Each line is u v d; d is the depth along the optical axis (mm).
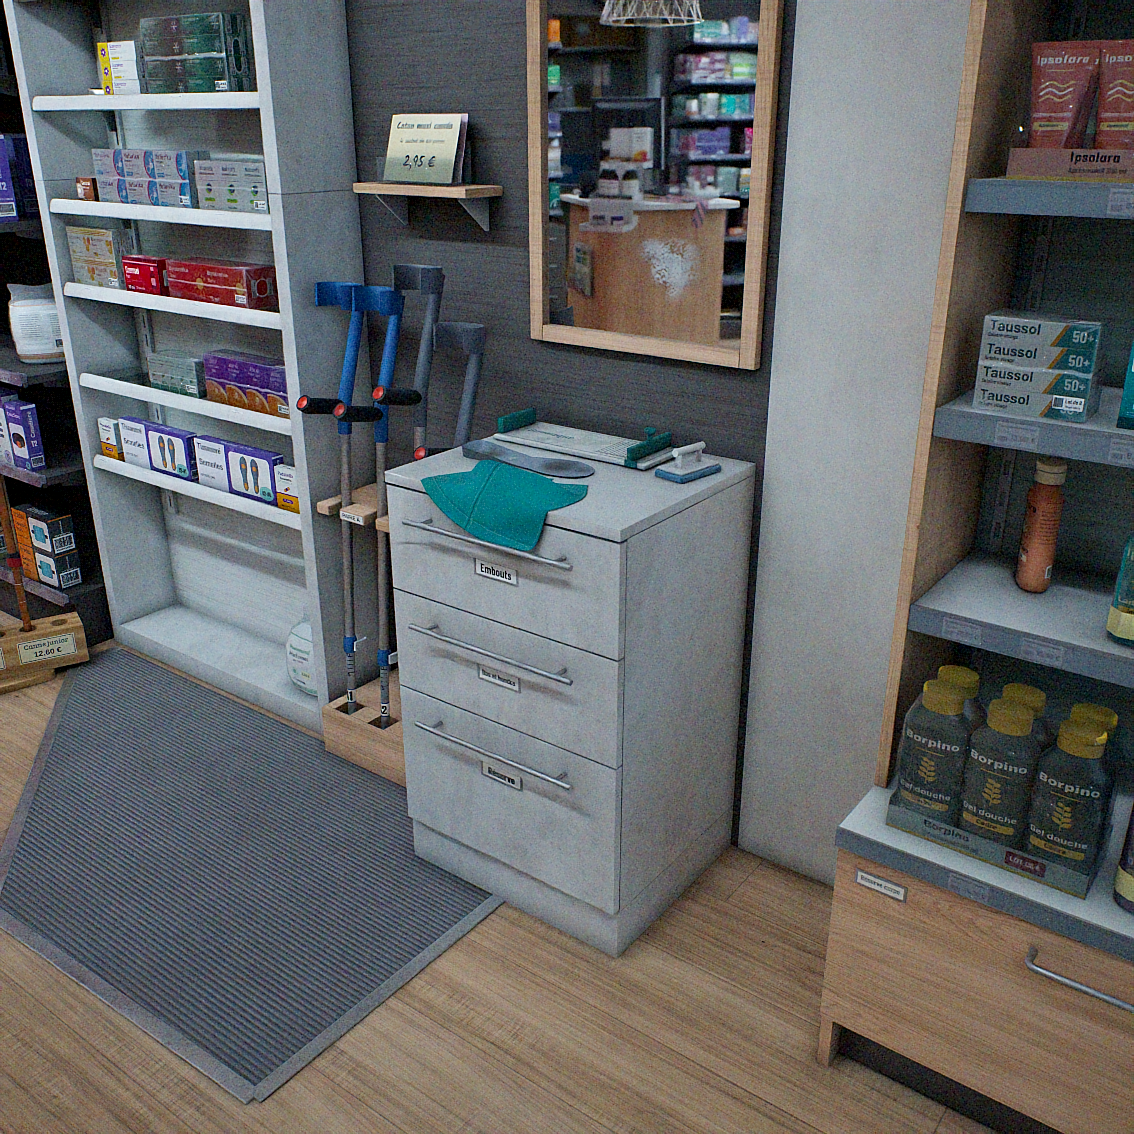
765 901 2110
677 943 2002
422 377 2179
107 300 2667
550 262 2084
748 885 2154
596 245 2011
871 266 1732
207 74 2262
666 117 1850
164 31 2300
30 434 2929
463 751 2026
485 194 2075
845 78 1668
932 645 1673
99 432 2938
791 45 1701
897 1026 1608
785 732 2106
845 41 1651
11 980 1916
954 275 1369
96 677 2948
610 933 1954
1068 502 1633
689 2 1765
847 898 1592
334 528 2505
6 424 2972
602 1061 1752
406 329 2381
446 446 2417
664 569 1780
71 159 2713
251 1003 1861
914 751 1502
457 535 1811
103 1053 1767
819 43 1675
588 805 1870
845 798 2069
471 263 2216
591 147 1955
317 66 2184
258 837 2291
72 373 2858
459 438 2152
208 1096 1689
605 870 1894
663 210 1907
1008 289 1569
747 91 1753
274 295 2460
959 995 1527
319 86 2198
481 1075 1726
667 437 2001
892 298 1727
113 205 2545
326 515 2476
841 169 1713
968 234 1377
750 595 2058
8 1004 1865
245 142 2476
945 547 1609
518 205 2103
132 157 2488
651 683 1833
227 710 2783
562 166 2003
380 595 2398
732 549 1965
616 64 1876
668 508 1745
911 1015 1587
